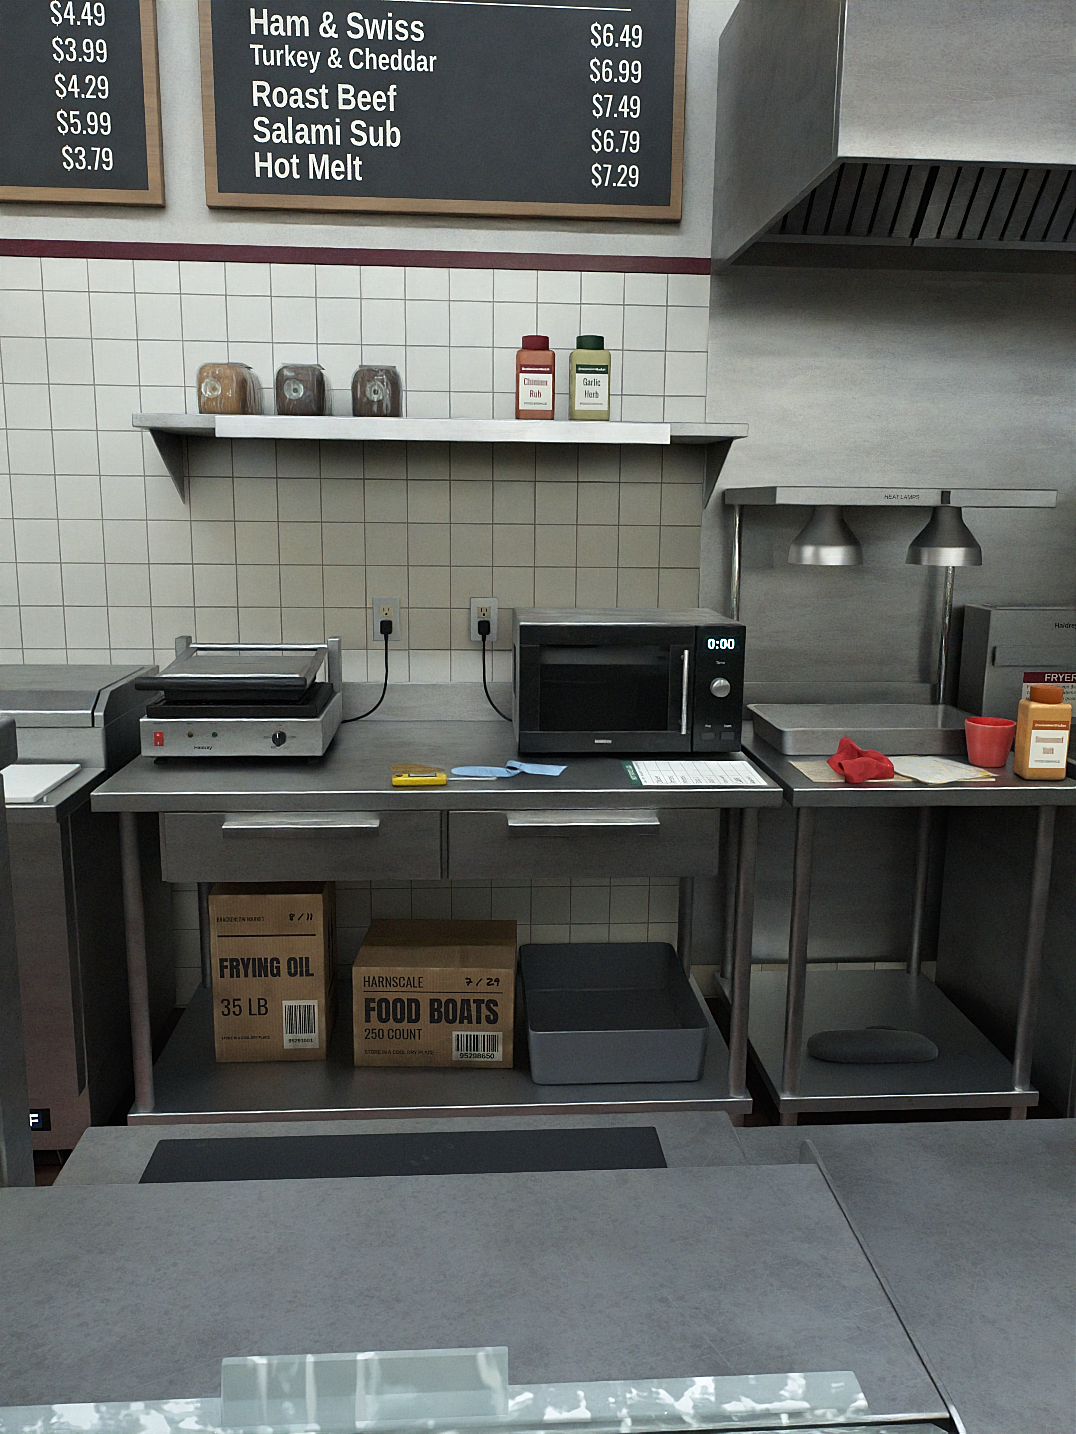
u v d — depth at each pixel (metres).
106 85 2.612
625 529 2.910
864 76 1.827
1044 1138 1.021
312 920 2.518
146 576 2.849
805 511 2.927
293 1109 2.373
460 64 2.655
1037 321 2.879
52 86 2.605
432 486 2.857
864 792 2.283
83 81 2.607
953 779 2.343
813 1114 2.754
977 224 2.670
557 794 2.239
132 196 2.660
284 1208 0.623
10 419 2.758
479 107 2.675
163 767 2.385
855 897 3.135
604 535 2.909
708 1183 0.651
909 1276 0.836
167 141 2.675
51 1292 0.555
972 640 2.921
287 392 2.500
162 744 2.369
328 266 2.743
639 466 2.883
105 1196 0.632
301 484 2.834
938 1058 2.626
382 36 2.633
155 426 2.459
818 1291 0.562
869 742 2.570
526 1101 2.416
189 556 2.847
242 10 2.603
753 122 2.385
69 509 2.806
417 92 2.660
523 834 2.227
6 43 2.582
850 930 3.152
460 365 2.807
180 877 2.230
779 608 2.970
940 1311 0.800
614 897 3.093
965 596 2.998
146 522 2.825
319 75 2.639
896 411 2.896
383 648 2.924
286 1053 2.572
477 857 2.265
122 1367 0.508
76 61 2.598
